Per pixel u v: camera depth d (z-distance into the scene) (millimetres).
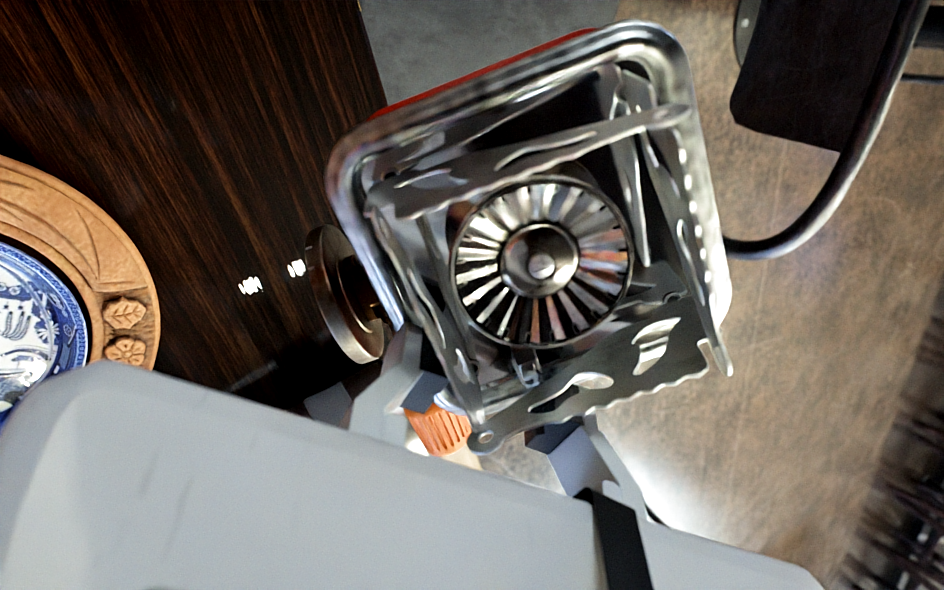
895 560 4864
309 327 438
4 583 85
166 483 108
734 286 2173
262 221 388
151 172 343
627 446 2238
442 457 850
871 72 645
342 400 422
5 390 338
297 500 117
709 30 1591
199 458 114
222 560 105
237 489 113
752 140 1880
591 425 183
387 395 154
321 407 419
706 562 157
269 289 410
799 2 685
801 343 2654
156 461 110
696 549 158
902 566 4829
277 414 128
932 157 2581
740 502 3033
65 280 336
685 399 2321
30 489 95
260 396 440
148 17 313
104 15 303
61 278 335
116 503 103
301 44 357
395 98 730
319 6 353
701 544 161
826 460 3449
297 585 108
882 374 3354
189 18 322
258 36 343
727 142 1820
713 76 1671
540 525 140
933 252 3019
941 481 4933
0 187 286
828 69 674
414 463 135
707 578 153
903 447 4168
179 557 102
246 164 368
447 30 733
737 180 1924
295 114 371
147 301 347
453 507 132
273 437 123
